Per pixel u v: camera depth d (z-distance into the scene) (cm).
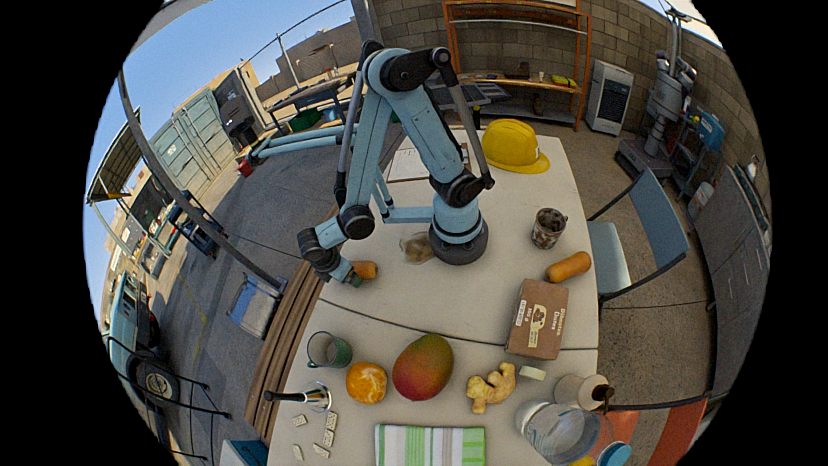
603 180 158.9
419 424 31.9
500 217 61.8
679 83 54.6
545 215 53.1
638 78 140.4
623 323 86.0
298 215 196.5
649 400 44.8
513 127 67.4
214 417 61.1
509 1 120.5
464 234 47.9
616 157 169.6
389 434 29.4
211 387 82.2
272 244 178.0
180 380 73.2
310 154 281.1
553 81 189.6
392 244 62.3
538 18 148.2
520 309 40.3
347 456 26.4
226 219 233.0
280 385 60.6
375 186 46.9
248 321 80.3
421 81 21.7
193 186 316.8
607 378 69.8
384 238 64.2
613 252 72.7
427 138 30.0
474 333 43.4
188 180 297.7
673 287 82.0
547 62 192.7
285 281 147.0
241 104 26.6
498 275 51.0
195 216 73.3
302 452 25.4
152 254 286.8
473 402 33.7
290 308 85.2
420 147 32.1
